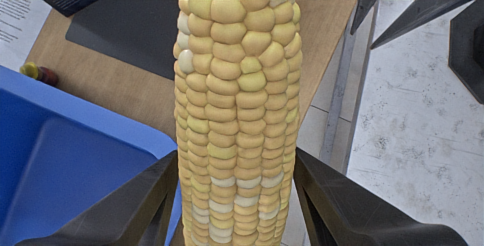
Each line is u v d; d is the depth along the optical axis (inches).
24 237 16.15
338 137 41.72
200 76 3.36
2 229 16.22
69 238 3.17
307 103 15.78
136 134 10.26
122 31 16.95
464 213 20.84
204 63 3.24
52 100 10.63
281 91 3.44
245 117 3.45
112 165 16.12
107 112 10.42
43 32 17.42
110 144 16.24
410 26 4.48
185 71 3.45
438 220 20.95
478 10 21.73
